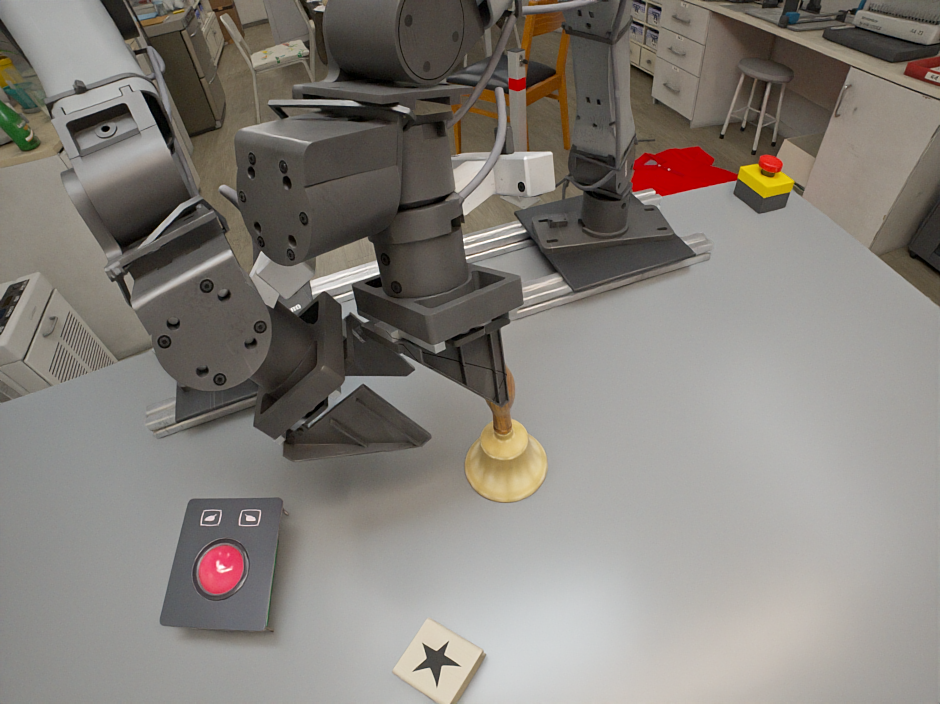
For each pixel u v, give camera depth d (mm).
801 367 553
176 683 361
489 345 351
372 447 359
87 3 246
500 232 700
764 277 657
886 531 415
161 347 213
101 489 487
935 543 402
